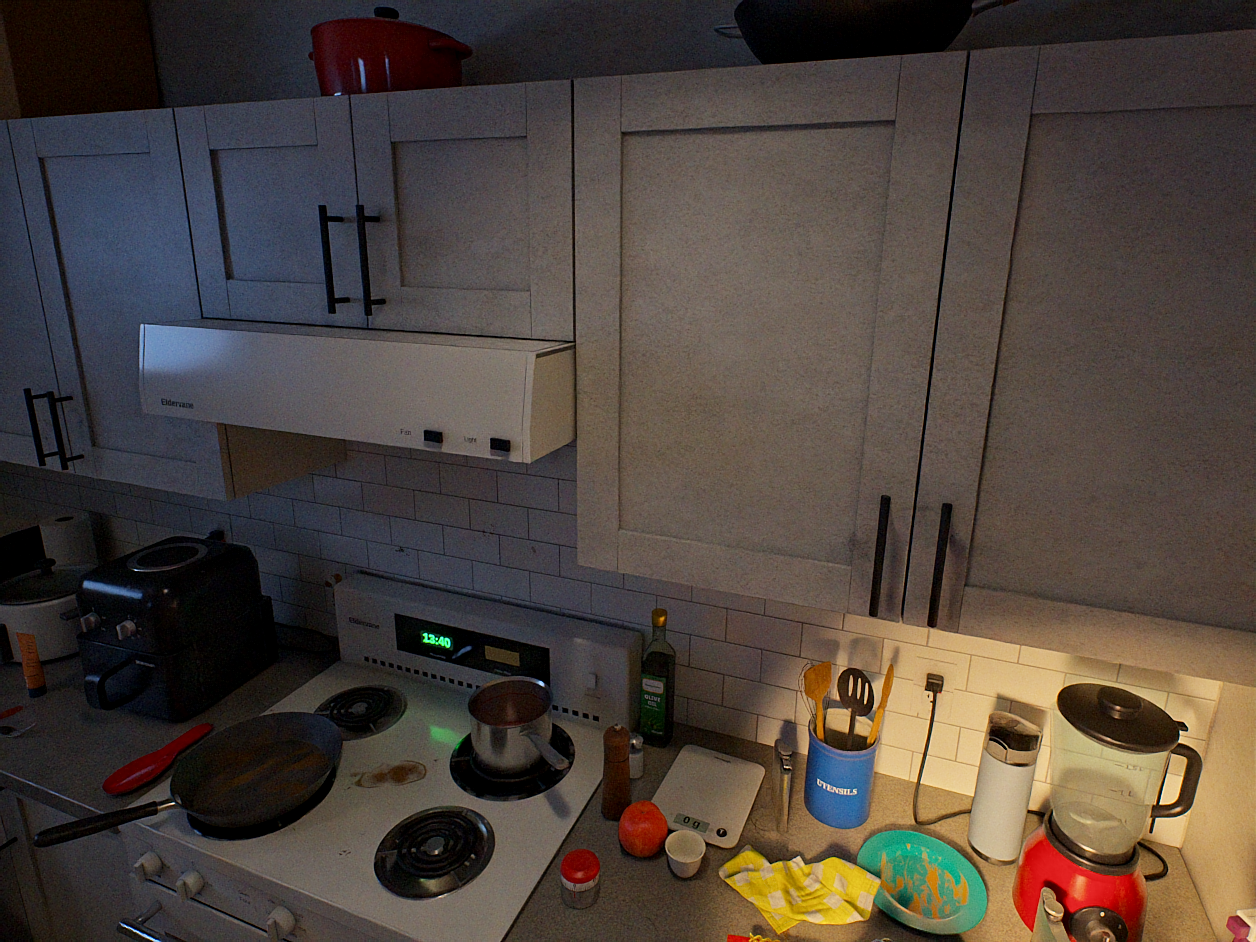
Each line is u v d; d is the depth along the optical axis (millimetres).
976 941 1066
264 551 1888
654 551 1103
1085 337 841
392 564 1738
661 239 993
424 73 1174
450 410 1013
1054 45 780
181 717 1500
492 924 1076
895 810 1315
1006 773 1149
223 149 1223
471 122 1044
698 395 1027
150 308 1379
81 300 1443
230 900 1209
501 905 1107
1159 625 877
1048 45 782
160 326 1202
